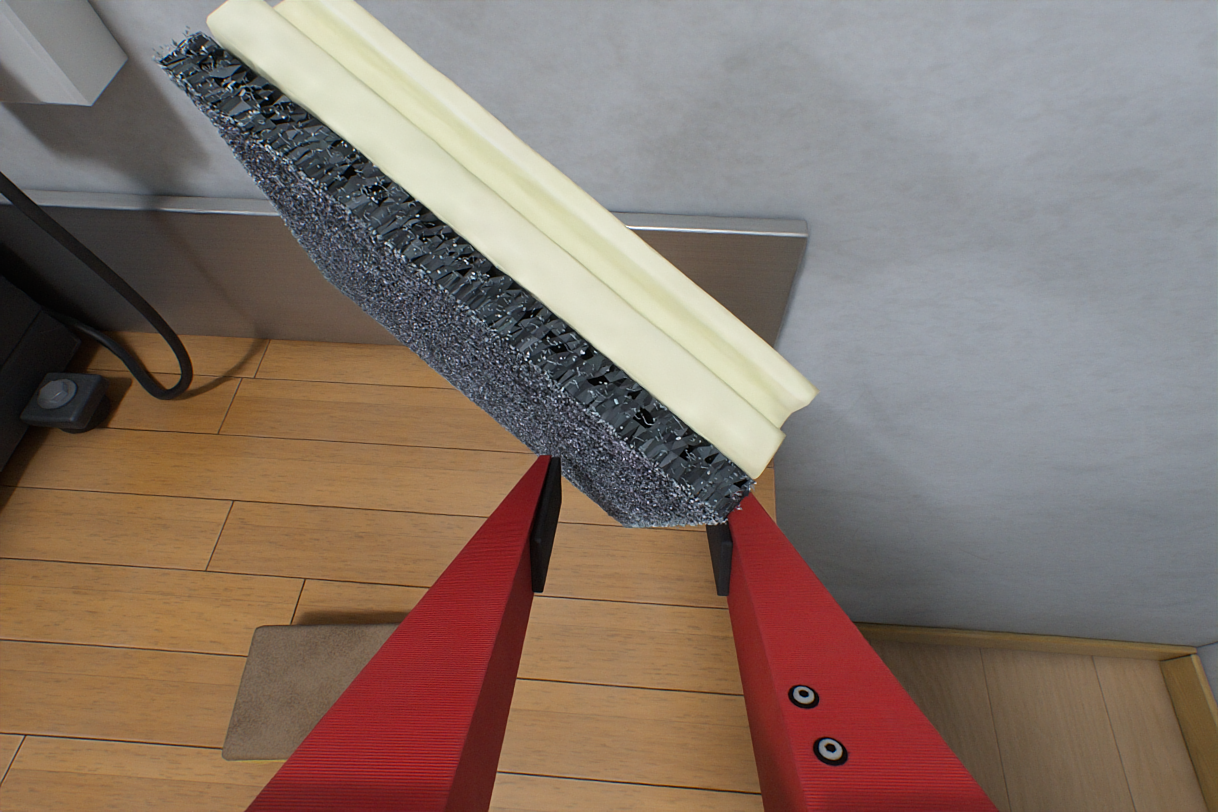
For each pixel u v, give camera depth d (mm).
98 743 332
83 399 408
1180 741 1061
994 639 1077
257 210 354
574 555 377
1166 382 446
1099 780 1035
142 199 360
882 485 623
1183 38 253
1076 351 424
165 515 393
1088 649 1088
